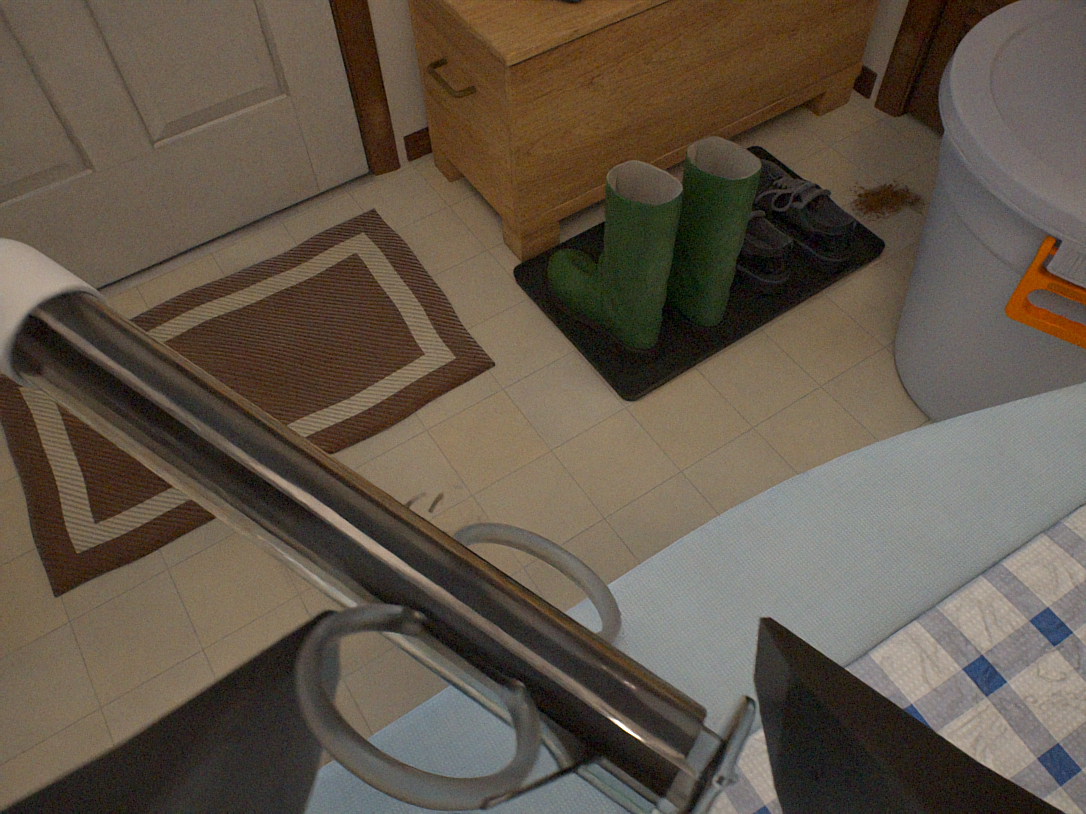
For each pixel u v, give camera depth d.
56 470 1.457
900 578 0.361
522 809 0.315
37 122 1.419
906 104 1.902
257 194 1.744
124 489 1.437
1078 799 0.307
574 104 1.489
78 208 1.556
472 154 1.659
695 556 0.369
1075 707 0.324
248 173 1.699
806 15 1.666
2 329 0.134
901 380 1.505
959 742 0.318
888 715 0.094
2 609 1.330
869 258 1.656
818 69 1.807
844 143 1.881
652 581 0.364
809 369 1.542
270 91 1.613
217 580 1.347
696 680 0.340
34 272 0.138
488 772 0.323
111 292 1.695
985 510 0.378
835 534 0.373
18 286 0.136
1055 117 1.086
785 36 1.675
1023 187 1.010
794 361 1.553
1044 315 1.090
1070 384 1.213
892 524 0.375
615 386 1.502
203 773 0.084
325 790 0.321
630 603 0.358
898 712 0.095
